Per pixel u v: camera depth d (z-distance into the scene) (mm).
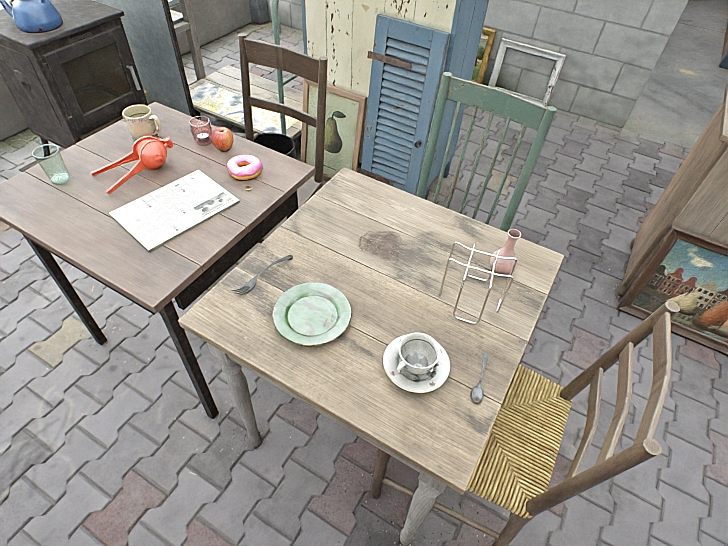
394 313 1093
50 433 1611
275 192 1380
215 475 1546
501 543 1307
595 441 1693
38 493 1483
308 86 2359
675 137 3130
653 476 1619
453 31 1837
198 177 1396
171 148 1500
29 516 1439
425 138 2136
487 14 3151
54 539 1402
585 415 1761
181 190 1352
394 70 2029
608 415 1763
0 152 2645
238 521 1460
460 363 1012
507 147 2945
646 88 3590
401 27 1902
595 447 1683
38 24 1986
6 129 2710
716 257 1797
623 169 2849
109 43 2224
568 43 3014
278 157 1497
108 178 1384
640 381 1873
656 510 1545
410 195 1387
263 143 2404
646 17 2725
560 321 2048
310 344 1002
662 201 2086
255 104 1817
